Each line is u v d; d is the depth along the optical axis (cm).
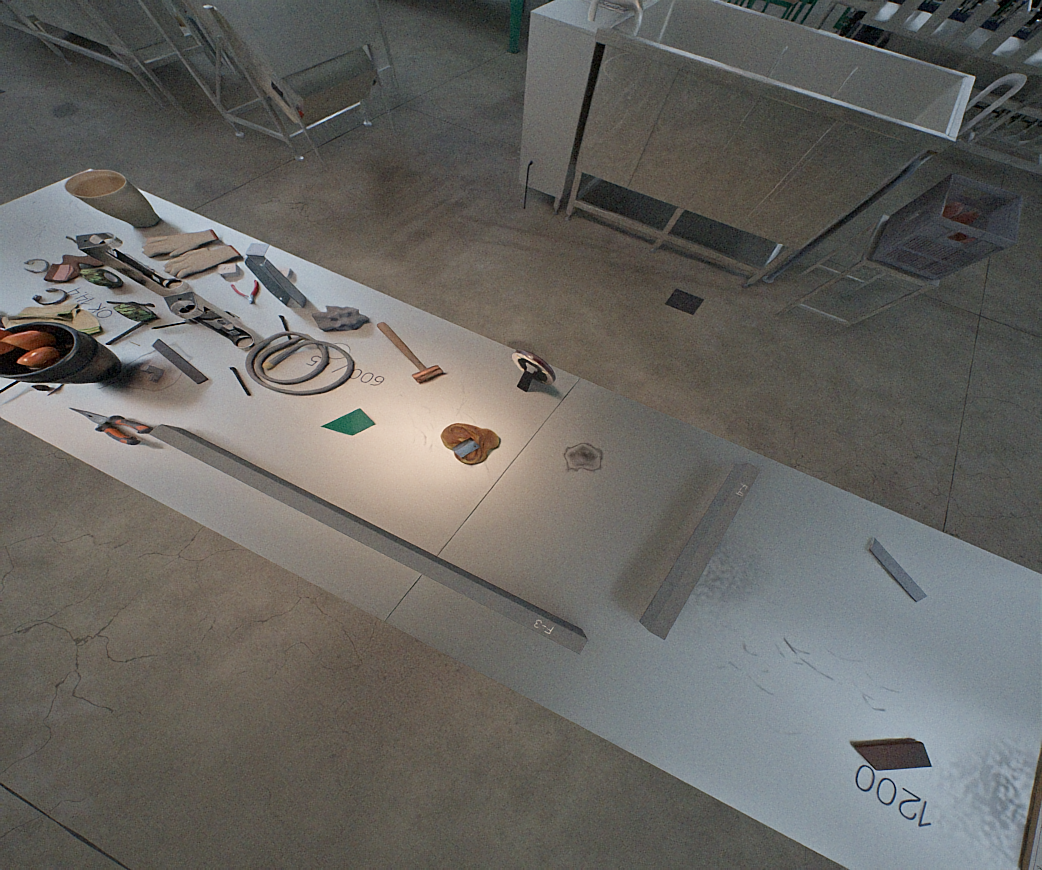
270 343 73.4
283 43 156.6
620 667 54.9
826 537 66.5
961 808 51.3
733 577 62.0
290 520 59.6
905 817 50.3
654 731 51.9
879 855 48.4
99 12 175.7
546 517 63.5
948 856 49.0
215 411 66.3
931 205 135.9
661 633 53.9
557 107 156.6
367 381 71.6
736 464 70.4
